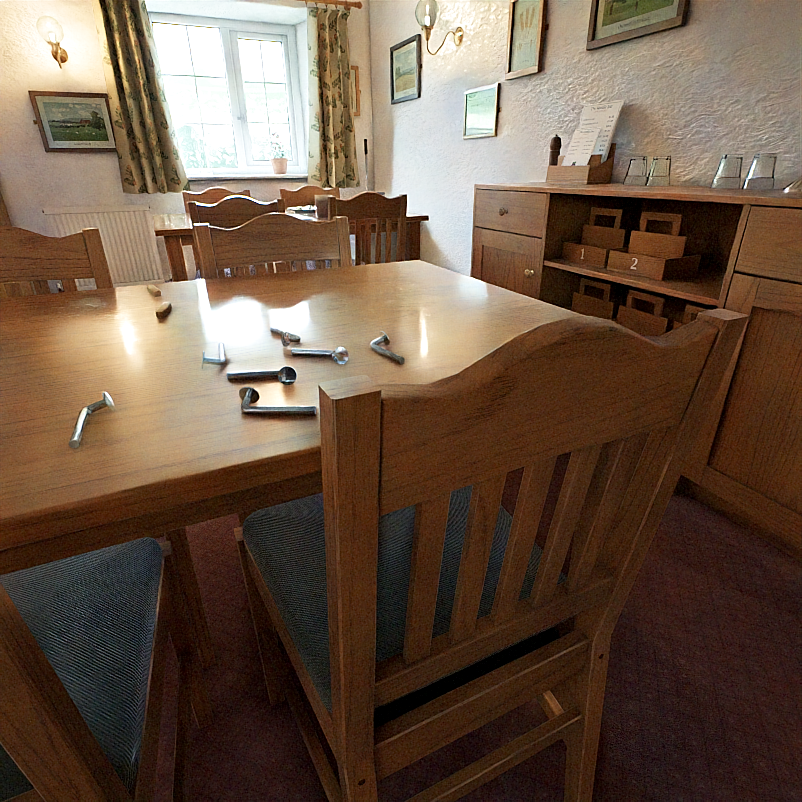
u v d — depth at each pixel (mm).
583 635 635
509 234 2090
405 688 482
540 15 2284
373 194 2147
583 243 1937
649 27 1827
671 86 1821
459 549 709
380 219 2223
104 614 624
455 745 914
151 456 414
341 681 416
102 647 582
